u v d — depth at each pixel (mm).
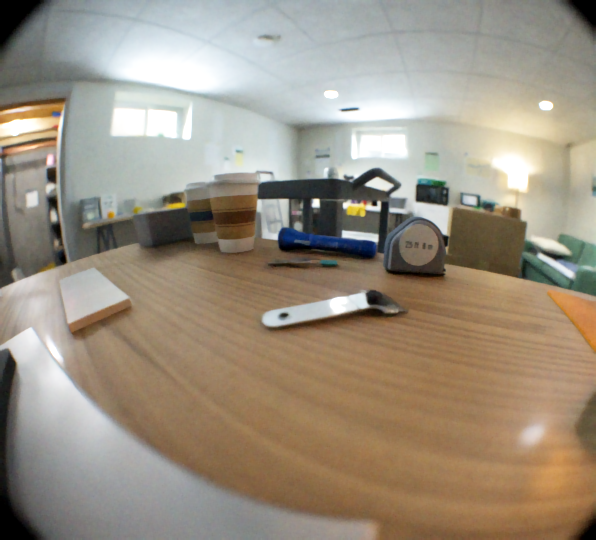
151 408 75
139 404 76
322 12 765
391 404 85
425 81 1472
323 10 745
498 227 742
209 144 2216
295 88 1960
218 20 753
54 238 2270
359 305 164
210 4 584
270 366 112
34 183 1675
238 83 1740
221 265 282
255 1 633
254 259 307
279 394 94
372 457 62
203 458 59
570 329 106
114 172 1399
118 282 219
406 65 1280
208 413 80
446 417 73
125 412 69
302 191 448
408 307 173
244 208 322
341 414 83
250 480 53
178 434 66
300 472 58
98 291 170
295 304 181
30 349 64
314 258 293
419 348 122
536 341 106
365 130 3184
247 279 234
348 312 158
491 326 135
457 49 845
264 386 98
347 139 3253
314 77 1709
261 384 99
